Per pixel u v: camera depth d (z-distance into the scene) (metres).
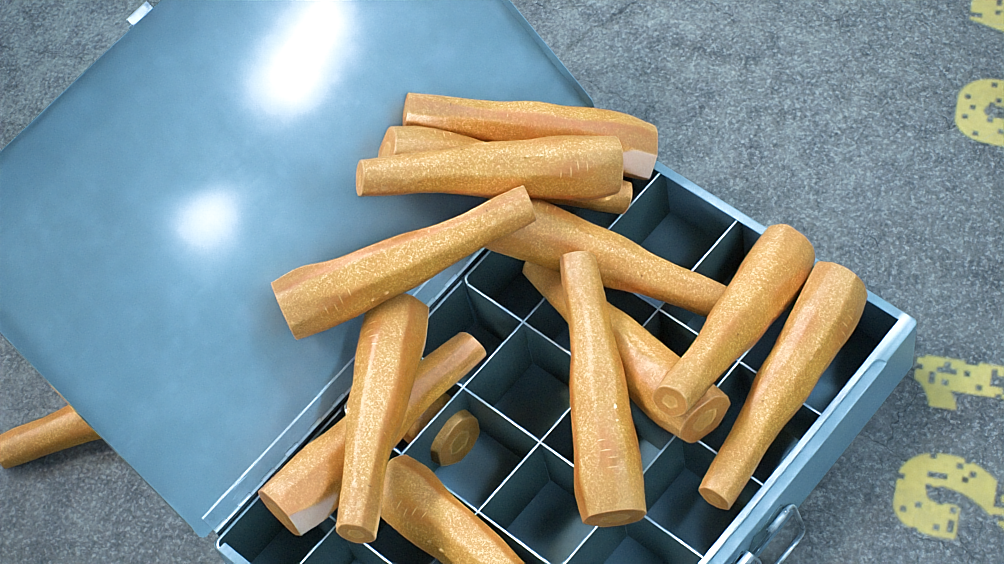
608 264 1.111
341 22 1.130
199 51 1.091
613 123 1.153
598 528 1.071
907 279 1.184
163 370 1.082
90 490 1.188
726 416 1.146
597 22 1.325
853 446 1.130
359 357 1.080
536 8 1.340
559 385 1.179
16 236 1.044
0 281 1.040
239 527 1.109
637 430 1.147
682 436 1.065
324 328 1.088
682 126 1.269
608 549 1.105
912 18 1.289
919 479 1.111
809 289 1.092
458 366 1.113
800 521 1.093
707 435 1.137
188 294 1.088
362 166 1.080
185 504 1.087
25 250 1.046
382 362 1.070
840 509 1.110
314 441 1.086
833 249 1.203
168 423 1.083
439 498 1.068
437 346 1.188
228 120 1.099
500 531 1.080
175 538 1.162
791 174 1.237
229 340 1.099
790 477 1.067
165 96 1.082
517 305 1.213
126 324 1.072
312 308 1.076
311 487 1.063
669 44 1.306
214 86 1.095
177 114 1.085
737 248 1.187
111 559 1.160
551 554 1.120
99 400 1.065
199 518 1.091
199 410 1.091
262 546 1.145
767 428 1.059
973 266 1.182
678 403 1.033
